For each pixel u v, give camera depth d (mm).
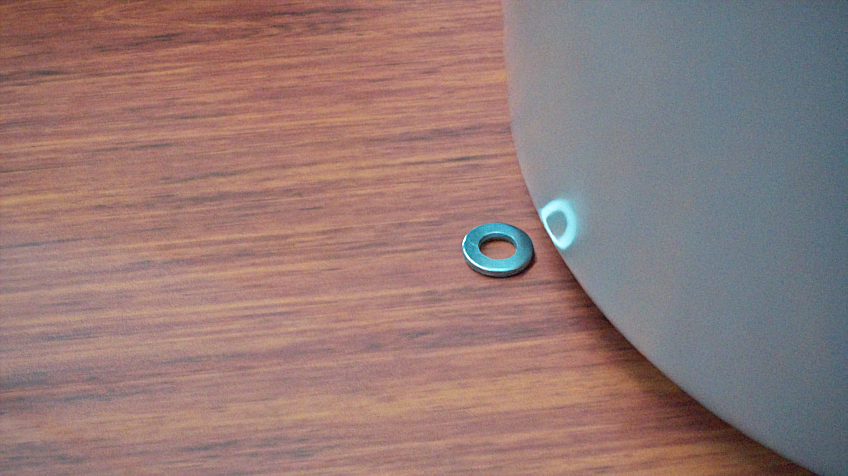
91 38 470
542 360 410
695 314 376
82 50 467
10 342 410
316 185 441
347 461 393
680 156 355
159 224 432
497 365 409
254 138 450
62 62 465
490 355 411
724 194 352
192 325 414
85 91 458
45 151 446
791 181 339
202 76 462
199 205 436
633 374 408
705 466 394
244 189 439
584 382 407
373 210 436
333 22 475
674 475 392
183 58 466
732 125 341
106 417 398
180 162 444
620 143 368
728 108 339
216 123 453
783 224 346
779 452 384
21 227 431
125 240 429
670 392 405
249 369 407
